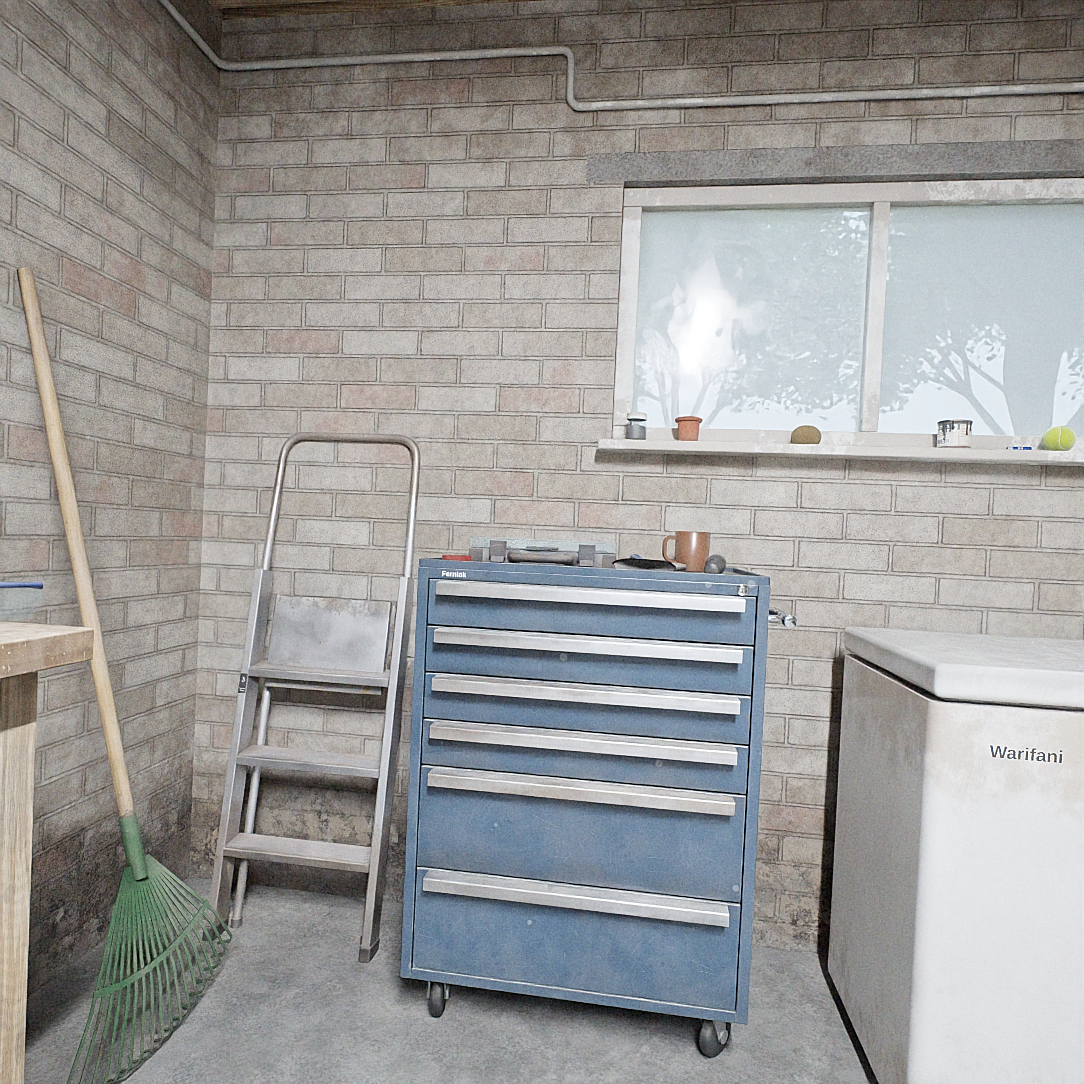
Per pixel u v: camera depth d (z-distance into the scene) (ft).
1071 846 3.587
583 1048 4.557
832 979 5.181
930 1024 3.695
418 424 6.177
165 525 5.967
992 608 5.538
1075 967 3.590
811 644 5.732
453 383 6.129
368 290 6.229
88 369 5.061
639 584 4.329
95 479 5.176
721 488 5.819
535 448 6.034
